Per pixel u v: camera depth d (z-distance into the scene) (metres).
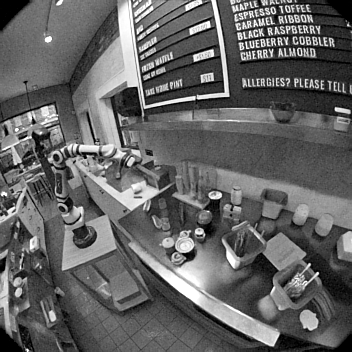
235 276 0.568
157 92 1.234
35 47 1.216
